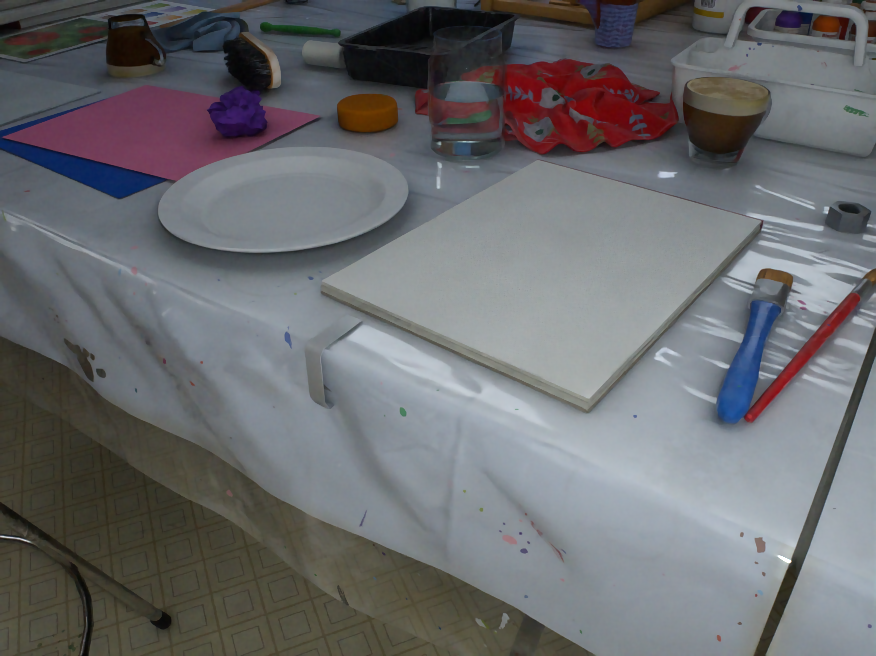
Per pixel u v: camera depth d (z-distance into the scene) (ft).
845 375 1.601
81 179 2.528
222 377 1.930
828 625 1.217
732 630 1.348
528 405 1.537
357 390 1.689
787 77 2.799
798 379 1.593
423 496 1.678
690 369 1.628
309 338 1.745
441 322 1.727
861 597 1.182
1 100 3.266
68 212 2.322
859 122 2.545
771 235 2.136
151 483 4.648
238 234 2.153
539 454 1.457
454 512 1.658
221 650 3.702
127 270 2.052
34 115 3.117
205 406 2.039
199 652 3.693
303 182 2.450
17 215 2.318
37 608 3.900
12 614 3.868
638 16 4.293
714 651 1.398
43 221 2.273
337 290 1.862
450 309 1.771
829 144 2.643
